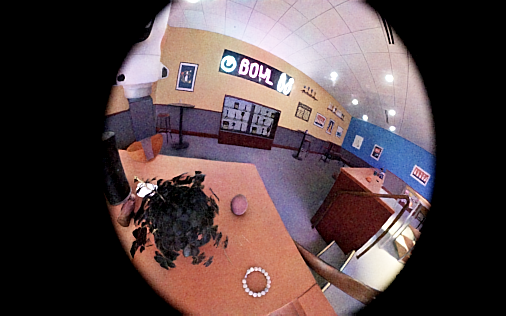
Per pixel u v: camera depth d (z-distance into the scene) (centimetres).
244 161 283.2
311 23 122.7
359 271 58.0
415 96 90.2
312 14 100.2
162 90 208.4
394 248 71.9
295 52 253.1
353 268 63.0
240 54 266.6
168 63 182.0
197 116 299.8
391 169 377.6
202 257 12.6
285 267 20.6
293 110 437.4
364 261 67.8
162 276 8.2
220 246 21.2
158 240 8.5
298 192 232.0
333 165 531.4
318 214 150.7
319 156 601.0
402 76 88.7
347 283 11.7
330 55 196.3
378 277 43.5
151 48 6.5
